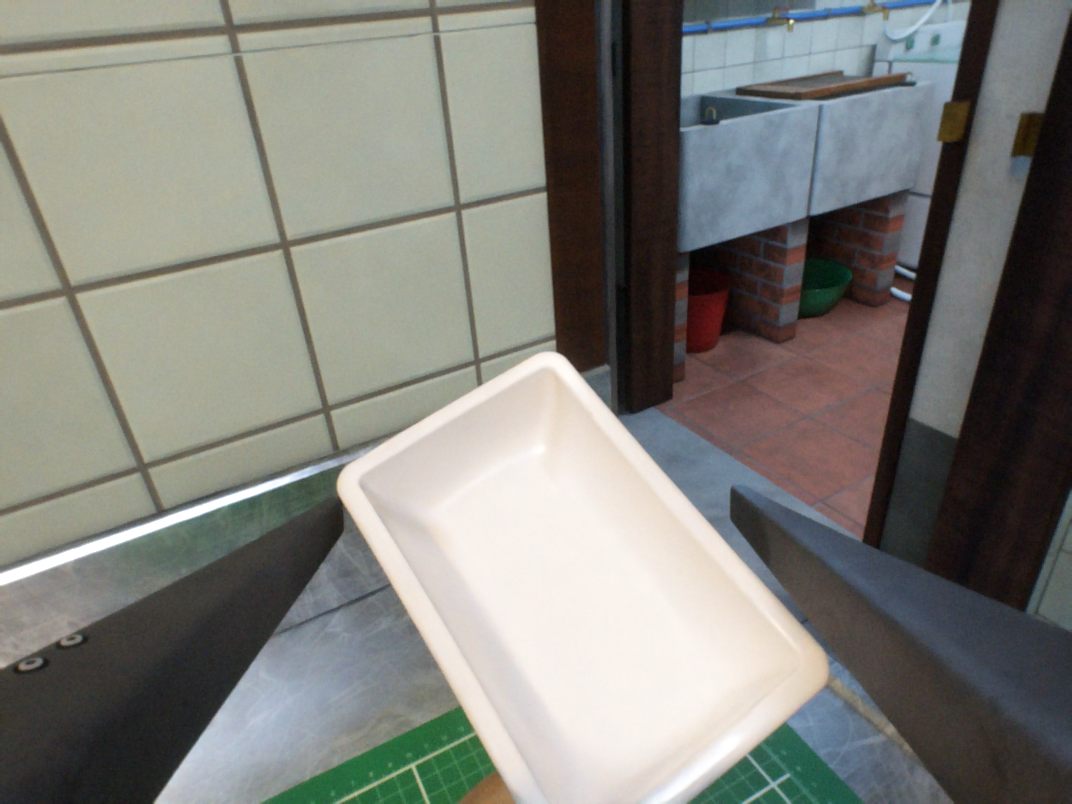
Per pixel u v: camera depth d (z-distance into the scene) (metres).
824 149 2.328
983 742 0.077
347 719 0.397
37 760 0.071
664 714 0.157
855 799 0.336
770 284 2.615
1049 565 1.237
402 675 0.421
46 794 0.069
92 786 0.075
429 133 0.386
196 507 0.396
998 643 0.089
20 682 0.086
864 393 2.320
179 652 0.096
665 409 2.330
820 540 0.131
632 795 0.135
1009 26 1.060
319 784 0.362
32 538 0.365
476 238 0.426
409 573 0.155
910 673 0.092
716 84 2.687
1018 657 0.085
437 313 0.432
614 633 0.168
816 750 0.361
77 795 0.073
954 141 1.170
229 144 0.339
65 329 0.335
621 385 2.324
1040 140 0.983
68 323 0.335
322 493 0.430
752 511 0.158
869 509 1.566
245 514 0.409
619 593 0.173
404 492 0.181
